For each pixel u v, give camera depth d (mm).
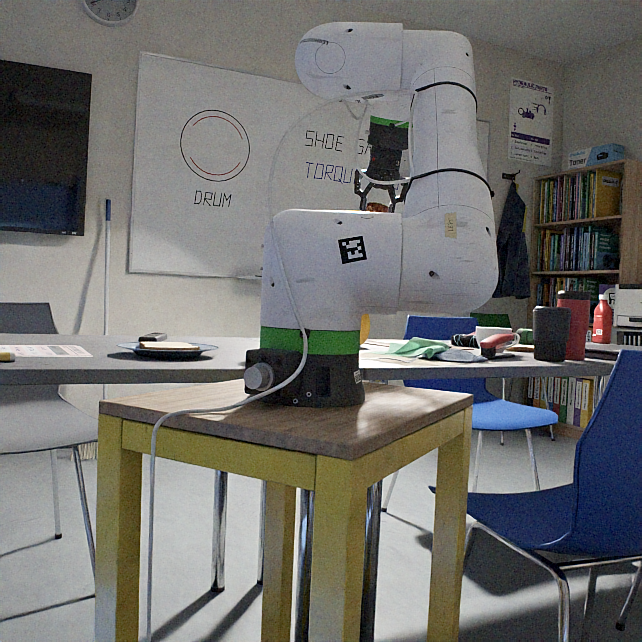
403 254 783
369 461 631
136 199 3384
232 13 3573
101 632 758
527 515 1217
